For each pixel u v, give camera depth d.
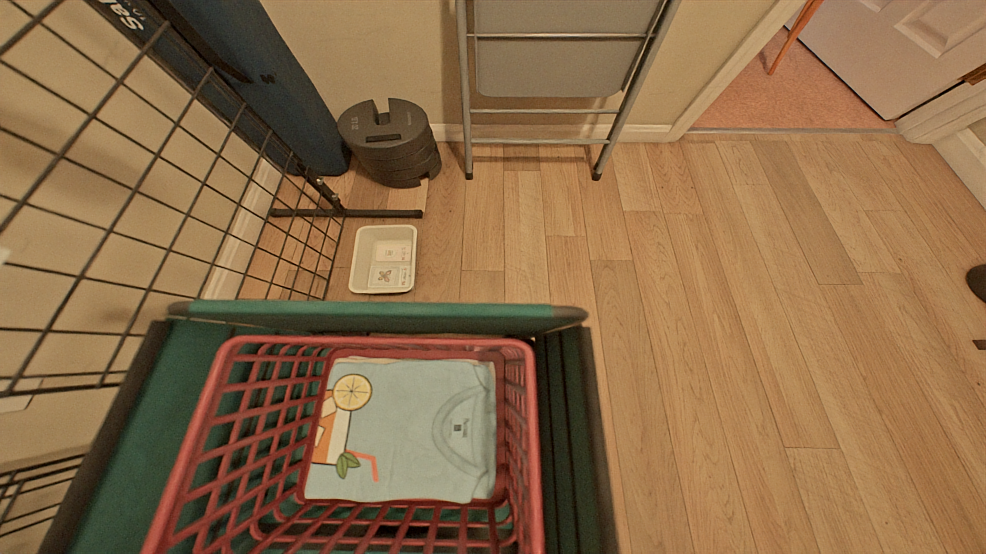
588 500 0.324
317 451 0.493
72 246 0.565
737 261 0.952
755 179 1.088
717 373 0.813
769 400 0.784
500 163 1.131
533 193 1.071
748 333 0.857
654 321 0.874
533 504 0.304
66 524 0.275
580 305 0.896
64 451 0.559
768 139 1.170
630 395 0.792
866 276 0.927
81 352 0.580
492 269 0.948
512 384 0.481
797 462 0.726
